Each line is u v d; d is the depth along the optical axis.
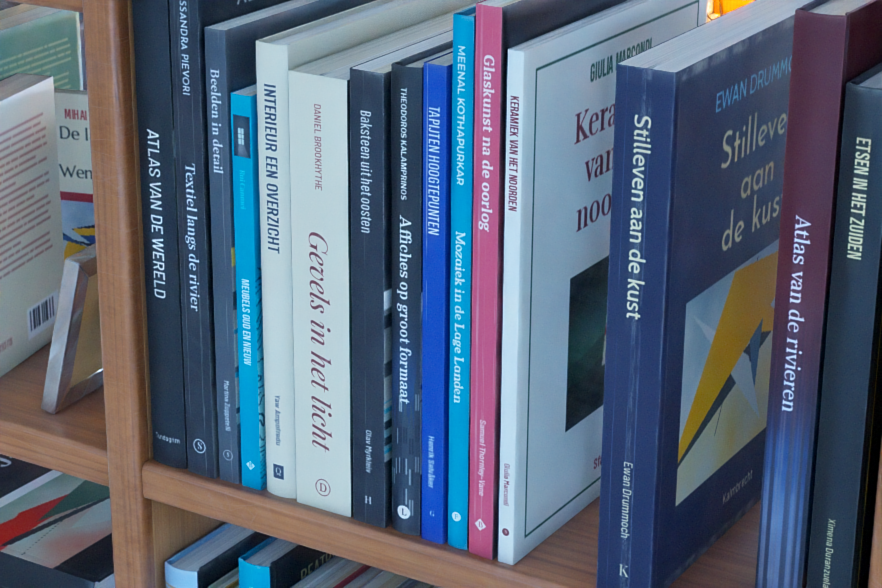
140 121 1.279
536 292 1.187
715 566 1.232
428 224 1.187
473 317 1.190
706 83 1.112
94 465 1.383
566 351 1.236
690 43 1.136
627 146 1.103
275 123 1.225
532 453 1.224
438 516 1.249
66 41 1.701
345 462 1.276
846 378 1.081
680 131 1.094
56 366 1.415
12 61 1.640
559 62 1.156
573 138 1.189
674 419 1.165
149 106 1.270
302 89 1.206
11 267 1.489
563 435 1.256
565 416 1.253
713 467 1.233
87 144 1.580
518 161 1.141
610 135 1.231
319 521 1.291
